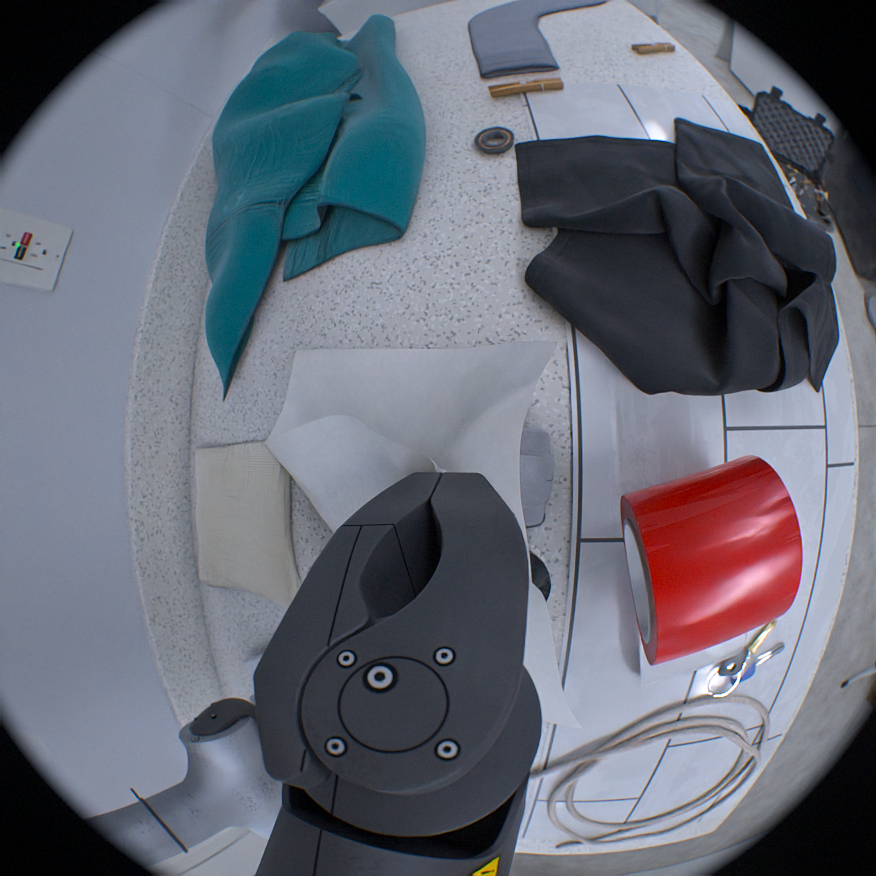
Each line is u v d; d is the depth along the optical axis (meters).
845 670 0.484
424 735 0.057
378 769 0.050
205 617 0.335
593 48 0.197
